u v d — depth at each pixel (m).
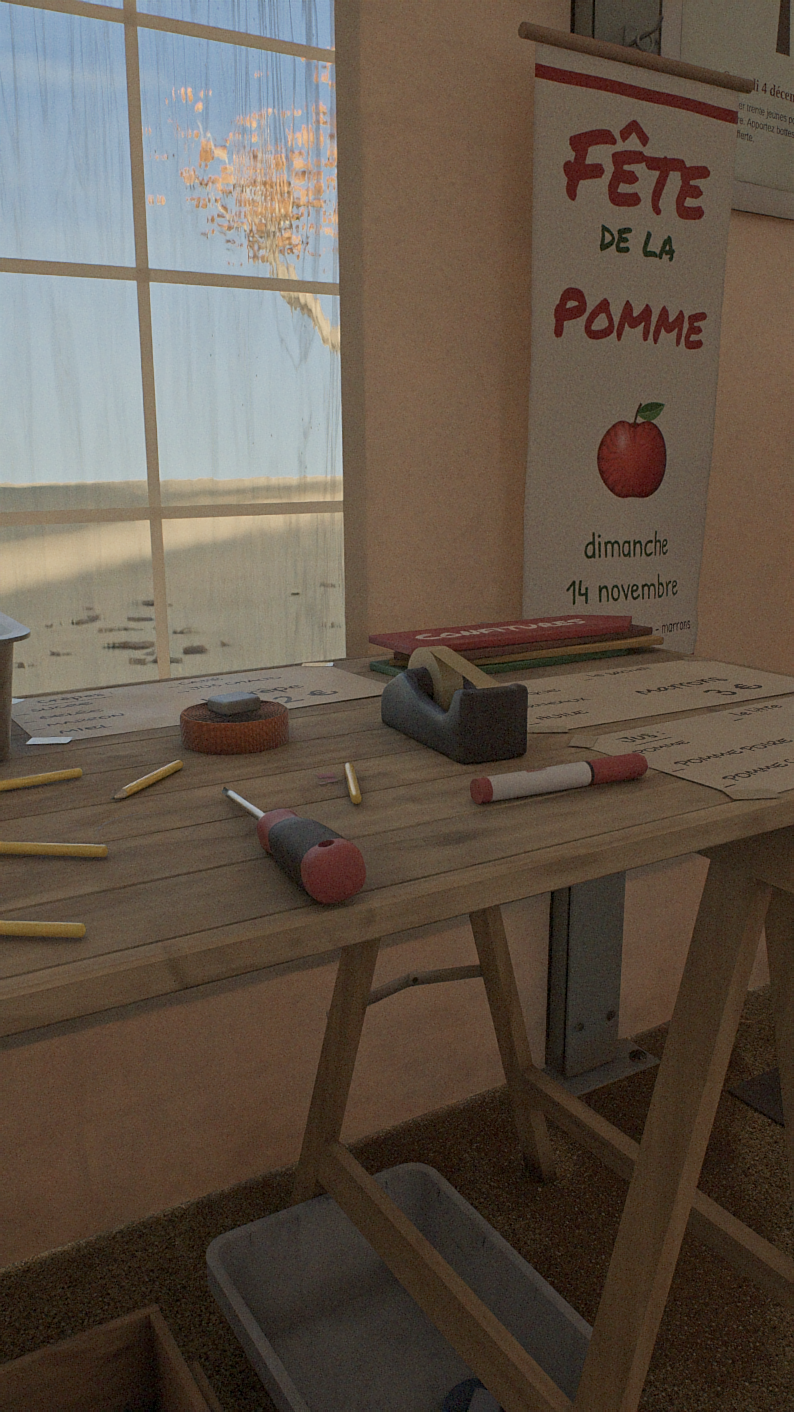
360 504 1.341
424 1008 1.562
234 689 1.046
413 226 1.309
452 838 0.632
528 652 1.138
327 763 0.790
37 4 1.042
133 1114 1.344
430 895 0.558
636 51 1.318
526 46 1.341
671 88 1.366
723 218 1.457
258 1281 1.185
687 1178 0.793
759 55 1.521
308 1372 1.136
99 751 0.829
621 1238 0.831
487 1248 1.167
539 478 1.390
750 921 0.771
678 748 0.818
